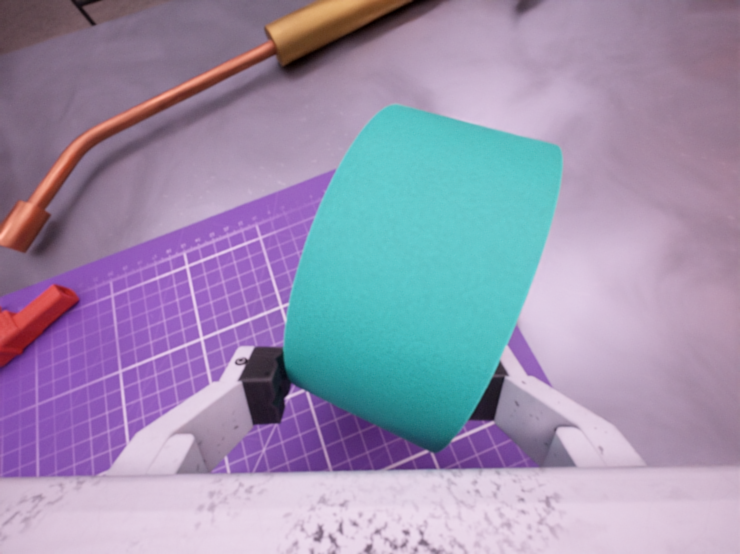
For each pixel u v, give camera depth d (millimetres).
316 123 232
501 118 219
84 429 171
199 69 262
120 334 188
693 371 157
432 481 52
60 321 194
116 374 180
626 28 236
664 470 53
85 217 222
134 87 262
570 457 62
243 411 87
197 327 185
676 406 153
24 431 174
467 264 66
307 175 217
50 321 190
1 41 1781
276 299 186
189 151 234
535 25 245
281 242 199
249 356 93
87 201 227
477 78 233
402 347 71
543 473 53
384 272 70
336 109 235
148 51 275
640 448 149
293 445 160
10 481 53
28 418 176
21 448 171
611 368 161
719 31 227
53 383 181
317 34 239
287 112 238
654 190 191
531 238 65
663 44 228
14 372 186
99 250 212
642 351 163
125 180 230
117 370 181
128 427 170
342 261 72
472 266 66
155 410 171
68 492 51
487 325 65
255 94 247
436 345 68
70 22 1783
